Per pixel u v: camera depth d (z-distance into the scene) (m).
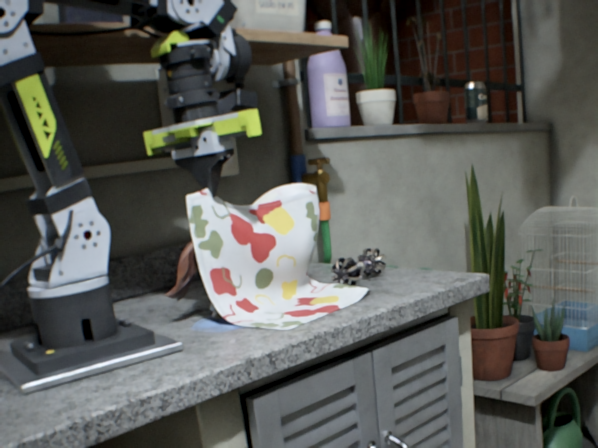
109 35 0.802
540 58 2.168
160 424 0.779
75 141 1.030
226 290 0.891
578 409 2.215
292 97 1.323
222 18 0.805
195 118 0.821
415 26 4.279
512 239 2.131
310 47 1.092
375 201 1.611
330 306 0.920
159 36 0.807
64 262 0.712
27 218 0.991
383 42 3.530
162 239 1.188
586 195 2.217
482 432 1.889
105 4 0.744
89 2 0.728
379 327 0.878
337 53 1.456
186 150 0.850
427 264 1.805
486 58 2.045
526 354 1.952
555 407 2.072
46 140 0.672
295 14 1.066
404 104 4.528
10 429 0.565
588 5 2.002
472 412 1.144
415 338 0.962
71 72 1.001
